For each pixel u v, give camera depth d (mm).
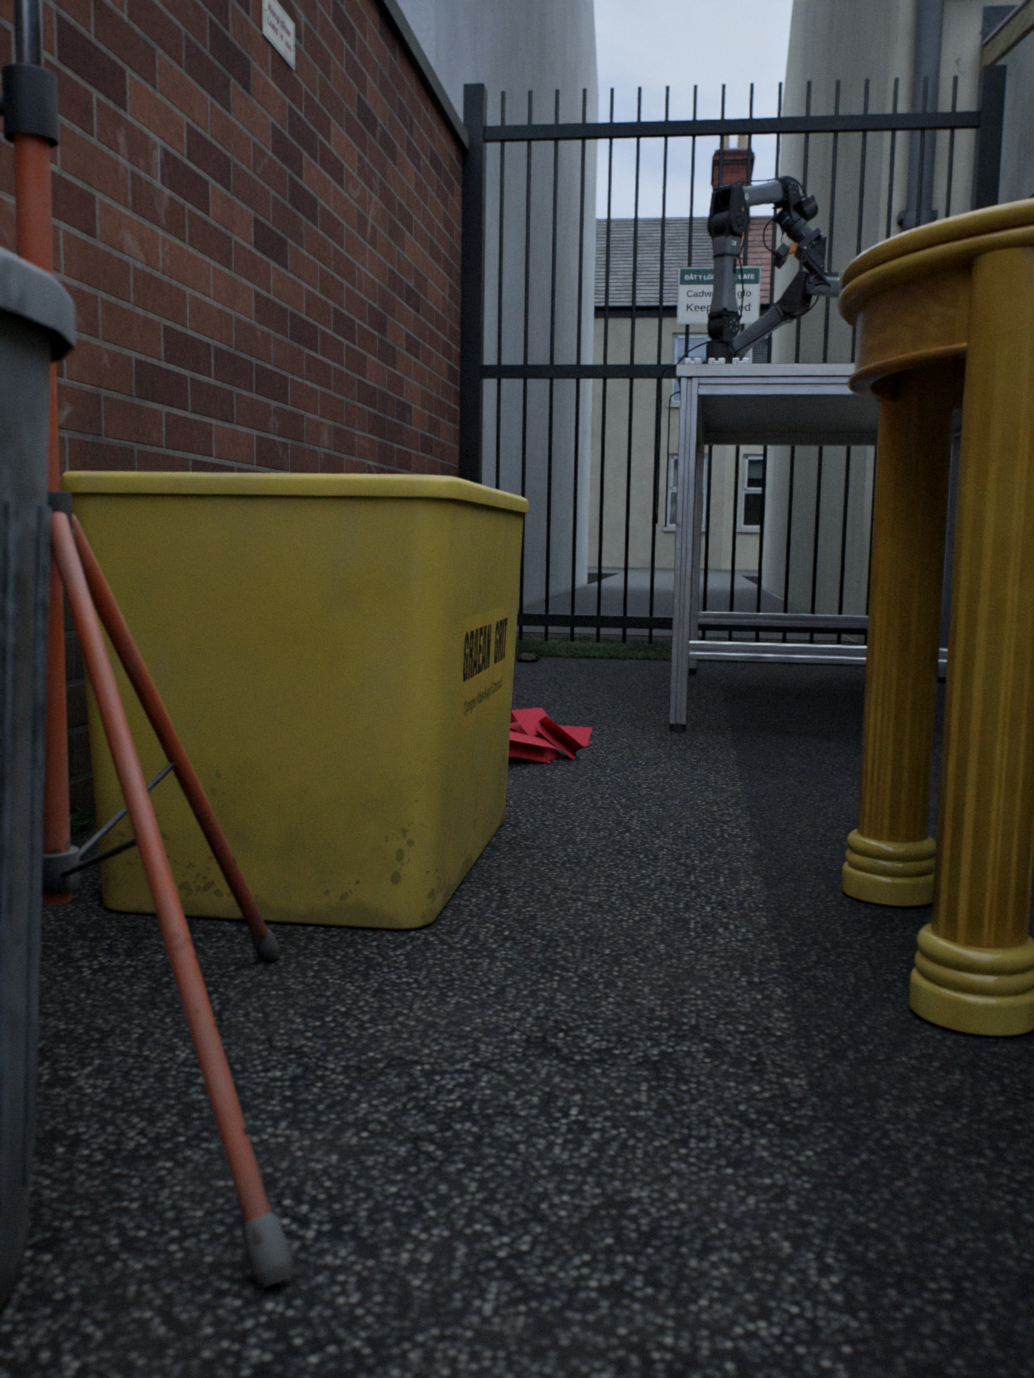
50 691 922
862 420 3691
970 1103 982
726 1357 669
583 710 3280
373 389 3485
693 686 3893
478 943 1354
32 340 641
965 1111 968
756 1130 930
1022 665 1085
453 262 4546
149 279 2046
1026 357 1052
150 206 2040
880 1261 762
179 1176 848
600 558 4791
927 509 1467
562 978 1249
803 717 3220
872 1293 729
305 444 2895
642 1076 1022
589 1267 750
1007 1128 941
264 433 2617
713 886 1598
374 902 1385
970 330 1091
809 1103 977
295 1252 760
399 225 3718
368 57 3315
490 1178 853
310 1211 807
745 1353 672
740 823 1967
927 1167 879
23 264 599
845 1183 855
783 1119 949
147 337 2046
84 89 1810
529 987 1222
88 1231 779
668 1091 994
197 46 2205
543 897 1535
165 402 2124
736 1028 1127
